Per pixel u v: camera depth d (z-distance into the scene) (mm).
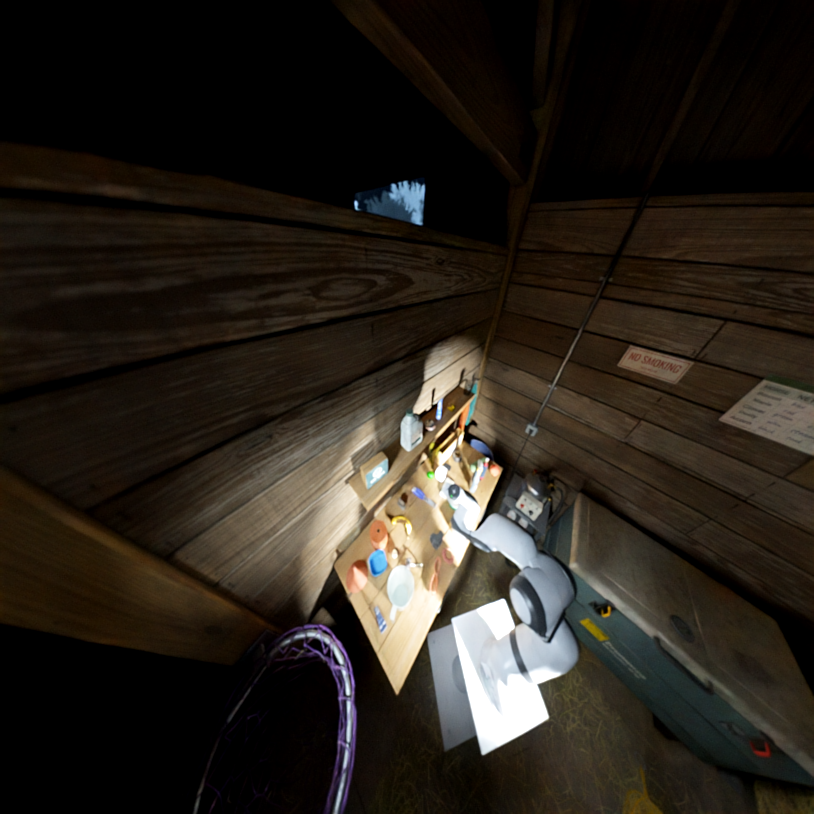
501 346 1801
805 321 801
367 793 1014
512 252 1402
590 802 1028
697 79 792
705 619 1018
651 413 1249
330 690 1250
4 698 1117
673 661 922
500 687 755
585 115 1080
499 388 1965
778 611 1137
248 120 1952
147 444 351
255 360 438
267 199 358
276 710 1180
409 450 1024
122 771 999
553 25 842
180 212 290
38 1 1105
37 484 275
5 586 270
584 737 1177
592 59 997
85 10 1217
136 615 414
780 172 777
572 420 1594
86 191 229
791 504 982
